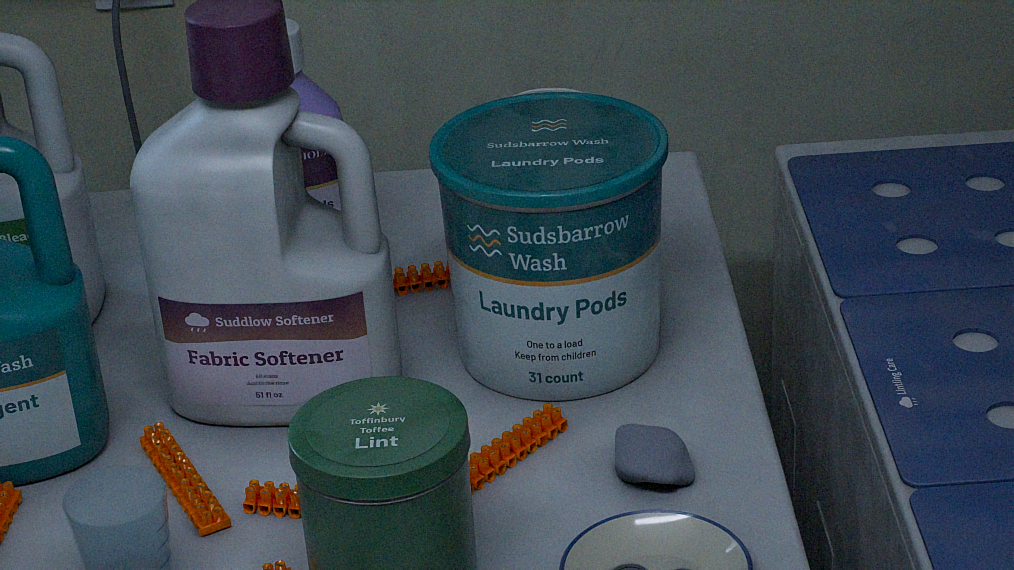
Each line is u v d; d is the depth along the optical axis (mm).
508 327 1257
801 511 1585
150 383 1331
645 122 1279
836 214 1477
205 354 1246
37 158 1173
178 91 1725
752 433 1234
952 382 1264
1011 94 1752
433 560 1052
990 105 1757
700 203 1514
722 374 1297
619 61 1724
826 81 1740
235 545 1164
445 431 1045
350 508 1027
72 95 1723
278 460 1240
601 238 1220
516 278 1233
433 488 1030
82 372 1220
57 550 1170
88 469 1244
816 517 1495
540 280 1230
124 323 1406
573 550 1106
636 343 1282
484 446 1215
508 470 1215
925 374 1274
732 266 1833
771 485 1184
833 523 1424
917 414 1234
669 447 1183
